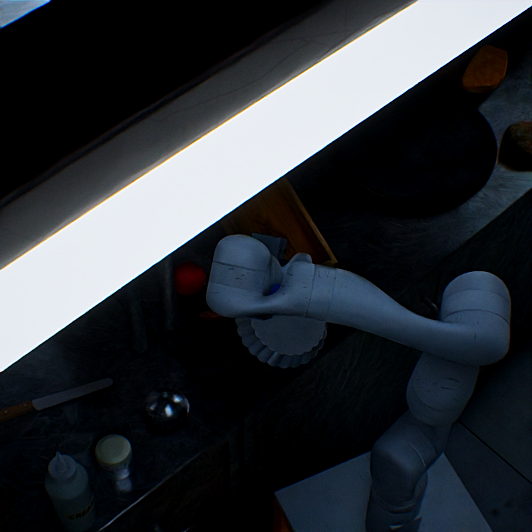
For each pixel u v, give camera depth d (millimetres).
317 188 2349
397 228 2286
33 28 126
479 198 2334
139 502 1928
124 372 2081
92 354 2104
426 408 1649
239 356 2103
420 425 1823
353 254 2246
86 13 127
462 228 2286
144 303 2174
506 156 2406
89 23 126
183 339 2125
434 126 2452
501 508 2833
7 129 116
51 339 2124
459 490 2115
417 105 2491
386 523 1972
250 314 1461
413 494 1858
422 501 2102
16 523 1895
